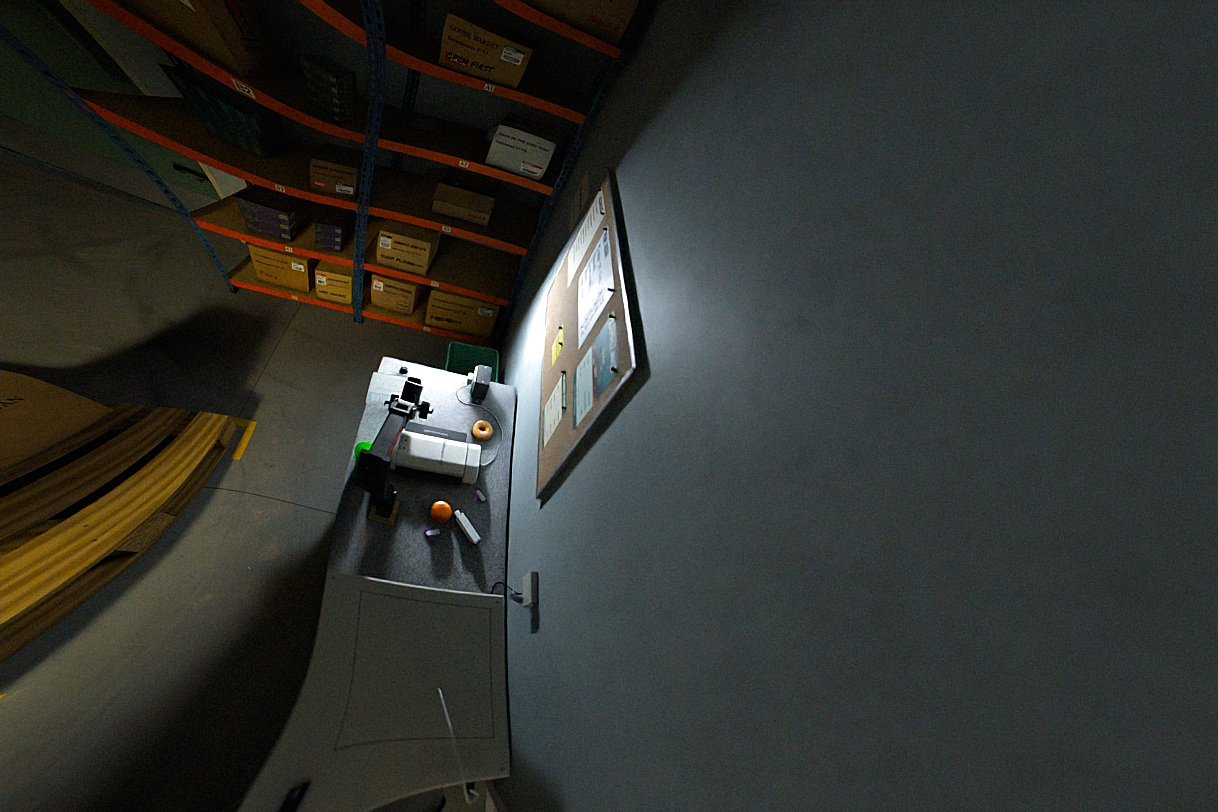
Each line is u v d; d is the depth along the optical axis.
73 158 2.056
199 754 1.164
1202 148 0.167
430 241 2.204
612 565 0.647
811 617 0.302
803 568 0.325
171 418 1.496
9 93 1.901
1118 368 0.162
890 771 0.204
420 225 2.059
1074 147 0.194
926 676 0.202
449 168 2.119
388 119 1.740
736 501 0.424
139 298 1.842
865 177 0.333
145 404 1.586
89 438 1.379
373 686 0.603
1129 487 0.154
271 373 1.998
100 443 1.451
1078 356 0.173
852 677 0.247
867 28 0.346
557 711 0.720
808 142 0.415
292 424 1.931
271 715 1.240
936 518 0.230
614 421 0.763
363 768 0.530
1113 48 0.197
